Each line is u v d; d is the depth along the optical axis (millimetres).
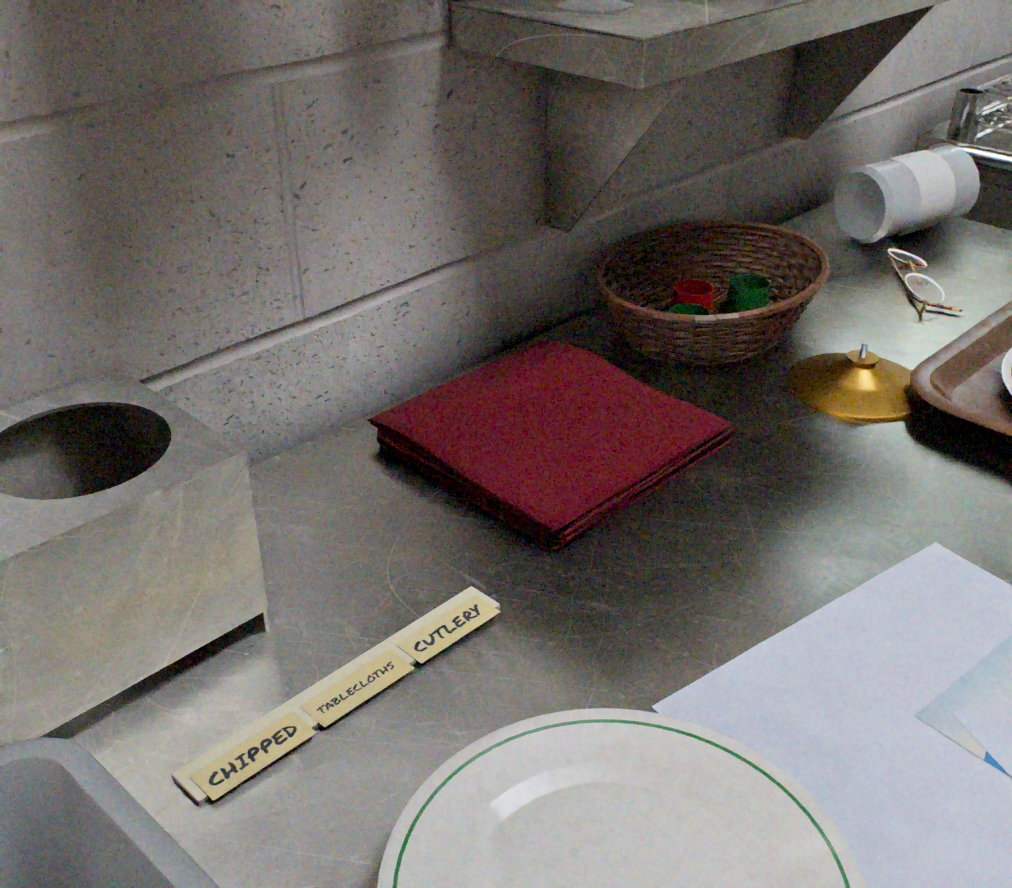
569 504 819
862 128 1463
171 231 790
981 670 695
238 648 716
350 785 621
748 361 1052
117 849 457
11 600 578
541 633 727
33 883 504
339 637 725
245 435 909
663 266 1165
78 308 761
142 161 754
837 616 739
